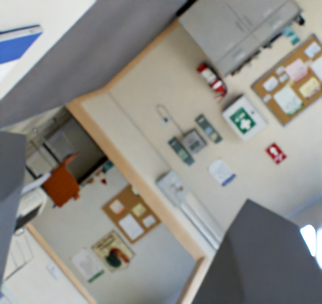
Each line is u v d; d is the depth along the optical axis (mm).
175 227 6196
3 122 4745
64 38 3927
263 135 6605
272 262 118
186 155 6887
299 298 109
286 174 6639
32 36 775
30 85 4350
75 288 4248
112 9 4187
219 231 6932
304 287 114
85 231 7564
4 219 112
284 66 6345
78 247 7653
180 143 6907
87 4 877
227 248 118
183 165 6964
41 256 4187
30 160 7523
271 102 6478
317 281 118
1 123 4724
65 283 4199
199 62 6610
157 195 6273
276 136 6566
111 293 7682
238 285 106
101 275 7658
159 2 5148
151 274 7444
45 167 7501
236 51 6038
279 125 6527
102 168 7083
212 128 6720
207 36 6085
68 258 7738
